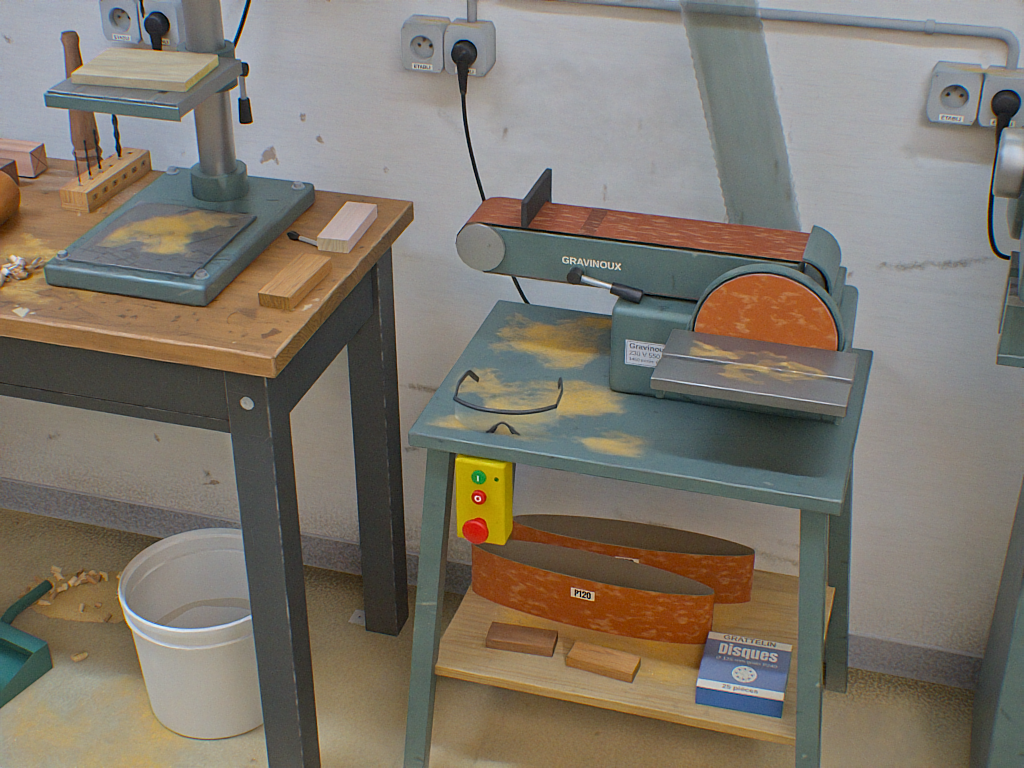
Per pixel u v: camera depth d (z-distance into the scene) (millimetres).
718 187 2410
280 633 2341
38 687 2742
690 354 2092
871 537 2645
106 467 3092
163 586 2716
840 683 2716
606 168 2450
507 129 2467
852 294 2251
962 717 2671
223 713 2593
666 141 2397
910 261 2377
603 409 2247
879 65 2243
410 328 2711
